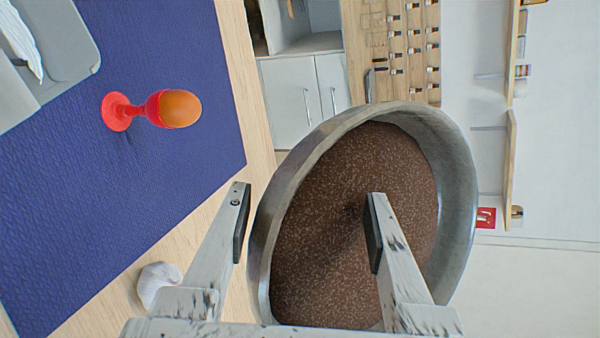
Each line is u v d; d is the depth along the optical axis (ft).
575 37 6.170
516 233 7.900
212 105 1.813
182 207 1.623
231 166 1.967
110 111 1.277
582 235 7.511
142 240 1.422
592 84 6.377
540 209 7.535
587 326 8.214
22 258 1.038
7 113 0.790
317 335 0.296
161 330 0.289
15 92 0.803
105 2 1.270
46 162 1.094
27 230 1.048
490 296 8.618
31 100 0.838
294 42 6.538
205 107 1.764
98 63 0.986
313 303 0.556
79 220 1.188
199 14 1.721
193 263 0.396
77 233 1.183
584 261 7.614
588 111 6.563
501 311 8.702
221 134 1.883
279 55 5.764
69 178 1.157
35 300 1.070
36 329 1.074
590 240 7.507
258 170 2.263
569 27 6.136
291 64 5.697
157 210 1.490
